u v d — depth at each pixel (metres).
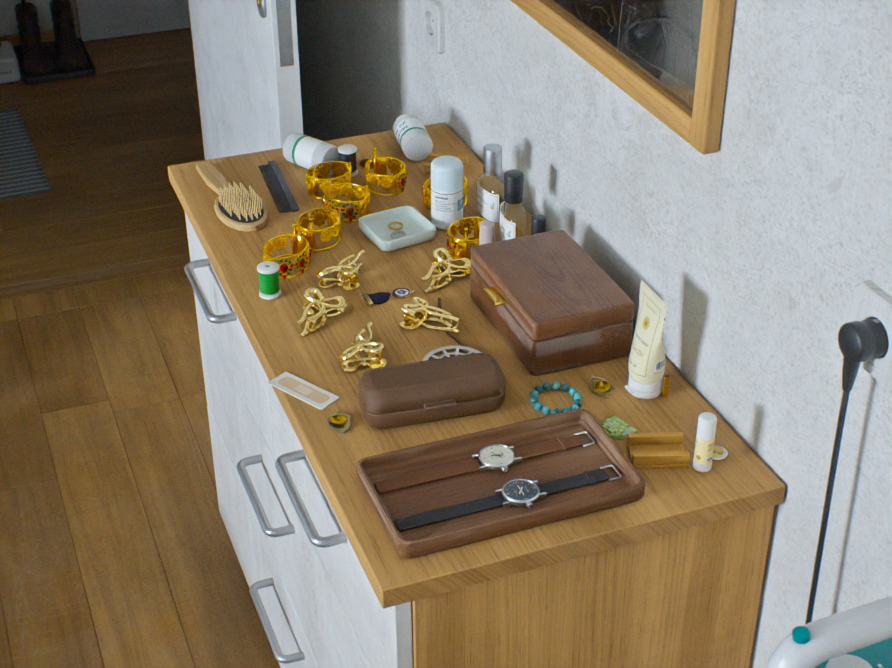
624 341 1.694
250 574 2.300
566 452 1.541
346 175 2.061
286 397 1.639
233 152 2.832
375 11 2.534
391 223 1.983
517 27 1.945
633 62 1.619
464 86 2.185
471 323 1.774
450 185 1.940
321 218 1.975
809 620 1.450
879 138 1.240
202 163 2.135
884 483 1.337
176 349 3.175
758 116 1.416
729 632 1.611
